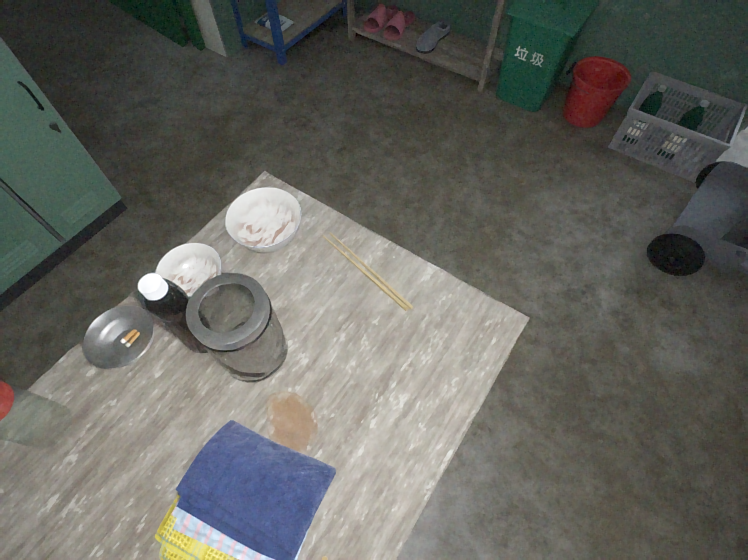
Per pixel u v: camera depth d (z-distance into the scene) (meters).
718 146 1.780
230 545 0.599
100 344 0.780
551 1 1.912
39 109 1.393
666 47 1.915
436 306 0.825
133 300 0.836
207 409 0.732
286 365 0.769
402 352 0.779
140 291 0.613
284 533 0.589
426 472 0.680
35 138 1.425
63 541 0.637
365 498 0.663
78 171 1.600
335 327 0.805
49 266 1.728
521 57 2.002
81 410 0.732
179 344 0.790
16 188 1.452
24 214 1.515
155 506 0.659
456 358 0.773
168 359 0.776
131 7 2.556
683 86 1.964
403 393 0.743
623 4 1.891
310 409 0.730
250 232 0.904
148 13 2.463
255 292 0.643
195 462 0.635
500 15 1.928
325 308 0.825
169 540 0.614
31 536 0.641
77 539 0.639
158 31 2.533
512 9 1.883
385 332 0.799
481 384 0.749
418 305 0.826
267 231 0.911
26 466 0.689
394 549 0.629
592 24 2.015
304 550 0.630
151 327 0.792
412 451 0.696
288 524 0.594
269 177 0.992
